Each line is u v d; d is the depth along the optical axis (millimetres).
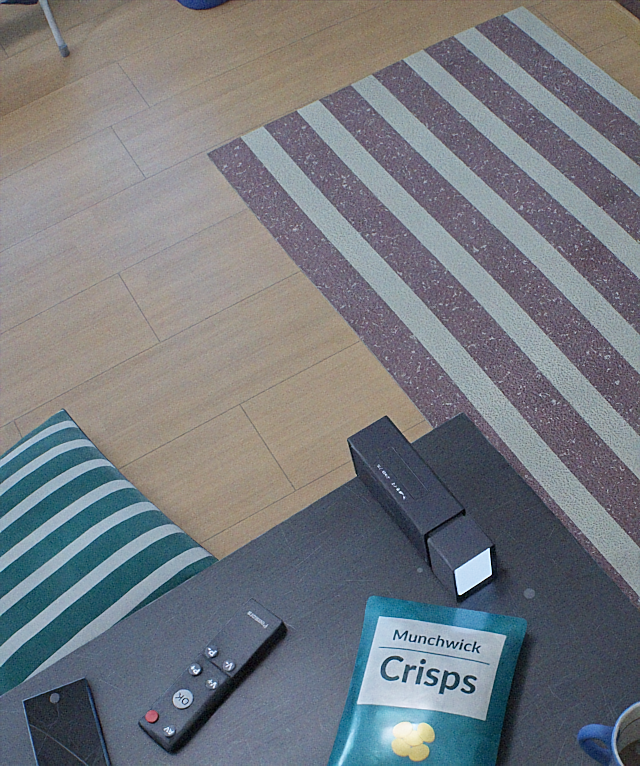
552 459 1787
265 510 1780
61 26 2481
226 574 1245
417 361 1900
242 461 1829
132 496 1702
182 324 1985
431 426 1837
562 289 1960
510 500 1270
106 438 1870
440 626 1156
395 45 2343
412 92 2250
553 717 1139
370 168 2144
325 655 1189
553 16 2363
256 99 2283
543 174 2106
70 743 1144
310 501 1783
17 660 1545
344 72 2307
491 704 1108
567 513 1736
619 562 1688
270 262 2045
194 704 1149
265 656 1192
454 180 2112
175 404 1896
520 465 1785
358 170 2143
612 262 1985
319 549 1253
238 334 1964
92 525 1649
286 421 1863
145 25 2451
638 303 1935
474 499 1273
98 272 2064
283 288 2011
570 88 2228
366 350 1927
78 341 1982
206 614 1221
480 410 1842
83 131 2276
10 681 1537
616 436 1801
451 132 2181
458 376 1879
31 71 2401
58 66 2401
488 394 1857
